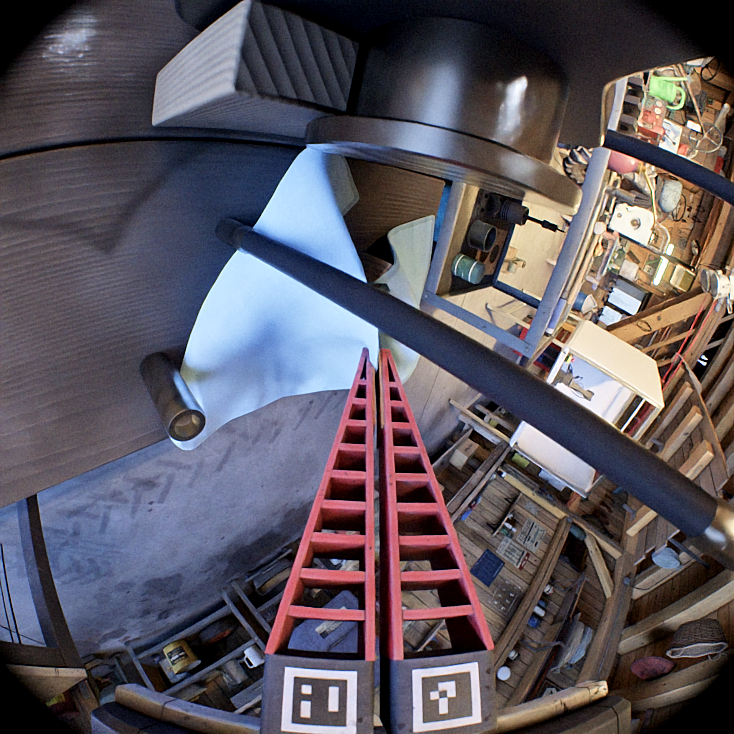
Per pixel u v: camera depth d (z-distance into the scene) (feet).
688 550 6.307
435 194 0.714
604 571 9.587
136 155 0.268
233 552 6.074
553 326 2.631
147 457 3.384
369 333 0.422
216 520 5.068
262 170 0.401
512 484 13.783
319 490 0.294
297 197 0.369
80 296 0.301
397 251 0.701
